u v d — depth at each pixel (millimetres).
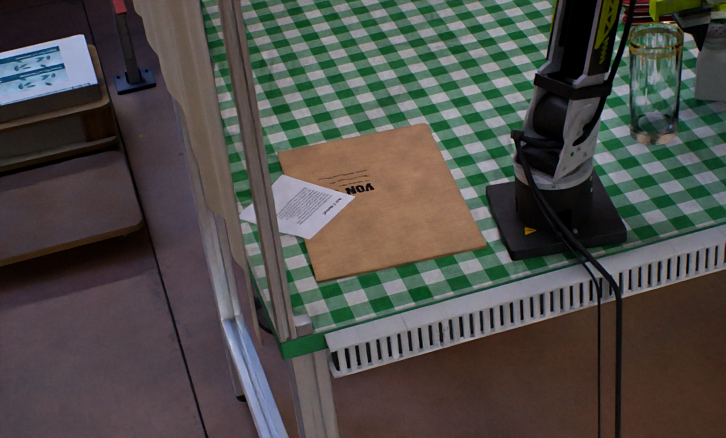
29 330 3008
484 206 1735
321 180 1812
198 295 3048
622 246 1641
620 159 1789
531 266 1628
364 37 2128
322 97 1993
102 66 3956
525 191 1641
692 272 1649
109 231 3151
